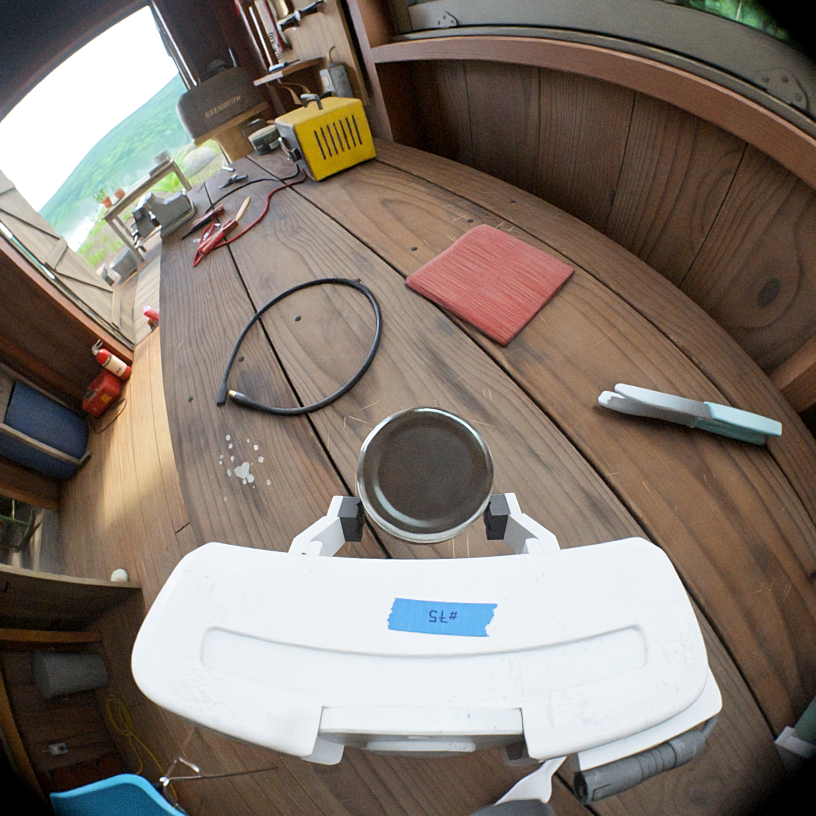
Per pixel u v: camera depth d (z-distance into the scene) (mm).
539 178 476
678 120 197
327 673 72
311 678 70
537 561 102
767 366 272
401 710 52
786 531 157
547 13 188
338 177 566
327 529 137
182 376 389
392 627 84
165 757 694
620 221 394
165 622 73
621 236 412
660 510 211
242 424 330
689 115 180
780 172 126
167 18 514
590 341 293
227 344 393
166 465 1437
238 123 976
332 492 278
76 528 1391
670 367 262
